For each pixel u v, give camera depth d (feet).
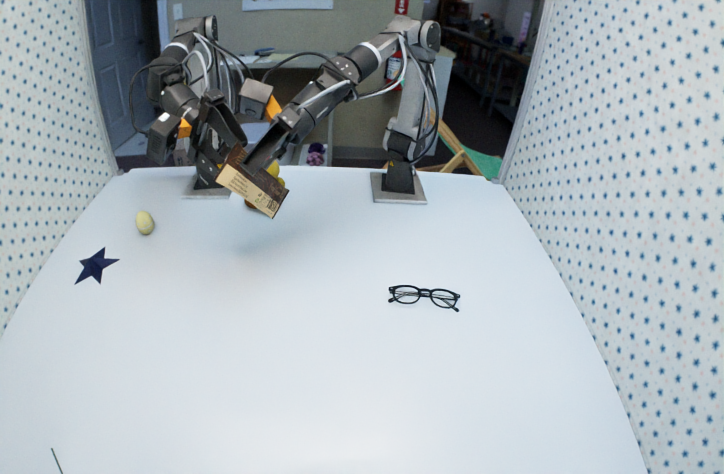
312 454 1.254
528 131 2.719
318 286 2.024
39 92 1.529
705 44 0.846
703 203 1.036
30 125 1.510
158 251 2.088
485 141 10.609
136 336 1.556
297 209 2.601
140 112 9.329
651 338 1.329
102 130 2.453
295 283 2.023
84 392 1.211
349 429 1.367
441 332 1.837
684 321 1.116
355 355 1.682
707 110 0.942
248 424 1.319
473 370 1.652
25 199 1.562
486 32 13.211
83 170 2.285
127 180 2.752
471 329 1.865
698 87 0.967
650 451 1.115
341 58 1.621
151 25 9.742
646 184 1.431
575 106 2.030
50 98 1.674
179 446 1.161
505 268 2.292
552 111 2.327
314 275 2.090
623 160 1.608
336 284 2.051
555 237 2.358
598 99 1.772
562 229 2.269
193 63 2.178
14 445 0.802
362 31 6.531
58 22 1.491
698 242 1.069
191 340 1.613
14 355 1.188
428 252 2.353
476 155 7.028
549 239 2.440
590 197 1.944
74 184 2.171
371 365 1.644
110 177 2.749
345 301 1.955
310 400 1.460
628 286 1.563
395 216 2.645
